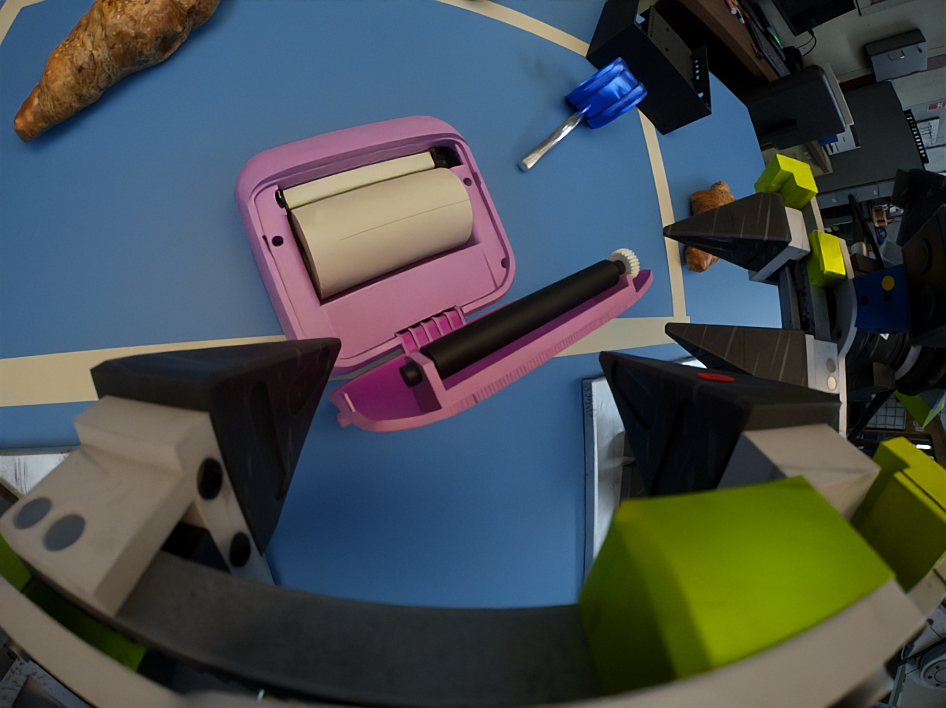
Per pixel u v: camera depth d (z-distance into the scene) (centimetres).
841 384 11.5
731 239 13.7
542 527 24.5
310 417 7.7
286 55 16.4
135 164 12.7
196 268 14.9
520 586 23.6
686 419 6.0
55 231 10.5
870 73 93.2
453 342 8.5
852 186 135.4
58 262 10.7
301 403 7.4
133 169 12.7
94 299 12.0
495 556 22.6
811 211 13.7
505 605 23.0
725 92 48.6
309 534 17.2
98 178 11.6
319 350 8.2
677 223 14.6
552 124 26.0
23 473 8.4
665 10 98.4
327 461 17.9
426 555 20.3
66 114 9.0
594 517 25.5
